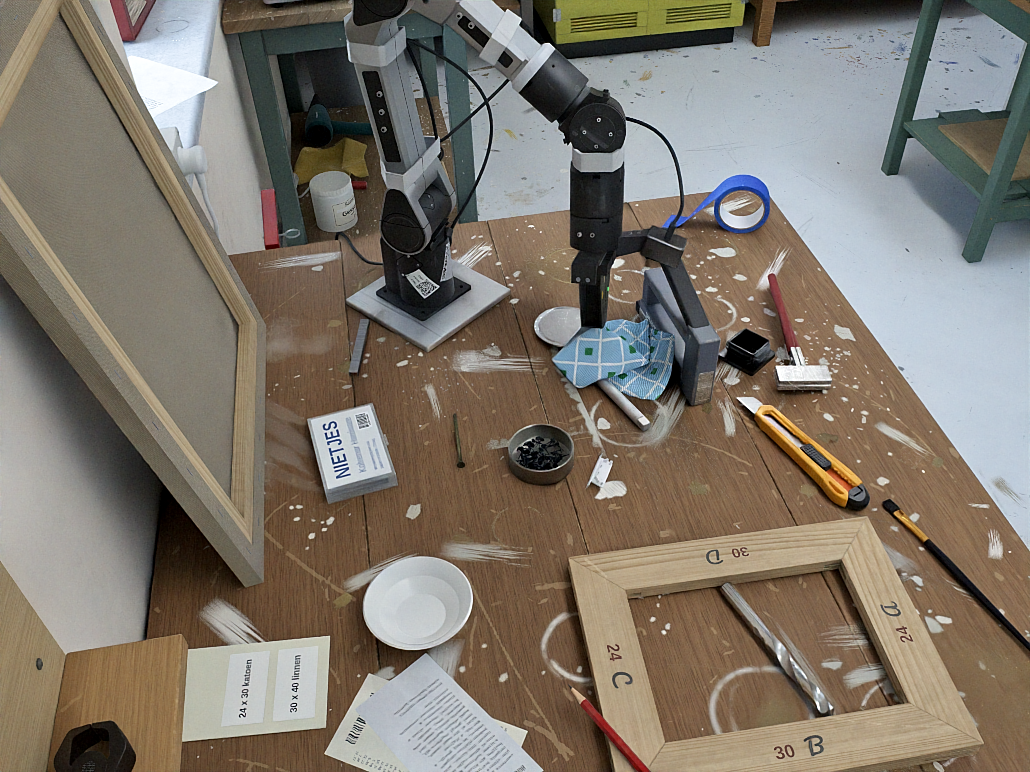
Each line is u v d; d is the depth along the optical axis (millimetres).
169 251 950
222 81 1868
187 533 934
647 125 996
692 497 950
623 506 944
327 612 861
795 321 1153
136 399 723
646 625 842
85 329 671
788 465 978
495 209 2985
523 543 914
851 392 1057
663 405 1050
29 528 644
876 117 3383
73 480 742
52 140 747
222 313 1066
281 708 788
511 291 1214
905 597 833
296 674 811
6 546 603
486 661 819
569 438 987
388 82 981
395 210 1066
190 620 858
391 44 967
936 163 3131
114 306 776
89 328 678
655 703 785
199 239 1020
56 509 698
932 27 2729
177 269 958
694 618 845
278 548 917
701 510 938
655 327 1111
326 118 2814
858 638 824
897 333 2480
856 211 2923
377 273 1252
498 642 833
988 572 871
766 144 3251
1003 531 905
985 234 2637
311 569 898
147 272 873
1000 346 2430
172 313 907
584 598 844
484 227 1327
